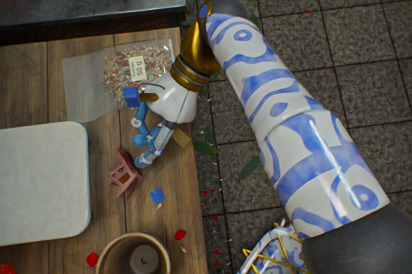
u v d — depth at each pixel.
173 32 0.673
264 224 1.291
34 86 0.647
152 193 0.596
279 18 1.505
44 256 0.573
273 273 1.007
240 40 0.346
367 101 1.408
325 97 1.414
